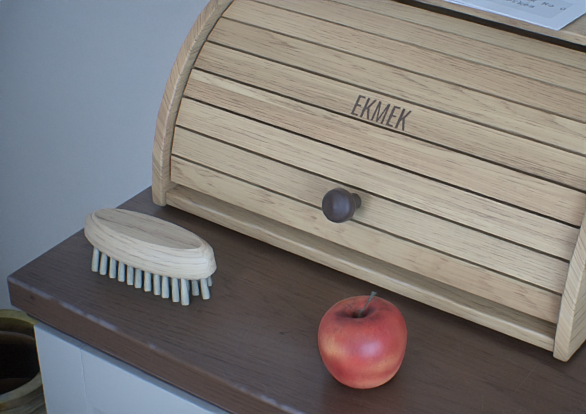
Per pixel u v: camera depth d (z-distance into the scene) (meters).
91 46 1.610
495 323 1.000
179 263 1.012
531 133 0.992
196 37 1.121
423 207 1.015
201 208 1.125
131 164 1.658
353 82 1.062
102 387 1.060
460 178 1.003
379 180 1.033
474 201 0.996
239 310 1.026
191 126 1.117
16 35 1.682
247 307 1.030
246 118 1.092
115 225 1.040
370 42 1.081
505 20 1.081
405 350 0.989
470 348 0.993
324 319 0.939
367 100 1.050
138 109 1.610
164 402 1.021
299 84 1.079
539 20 1.063
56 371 1.088
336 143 1.052
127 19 1.556
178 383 0.982
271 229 1.096
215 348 0.982
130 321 1.007
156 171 1.133
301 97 1.074
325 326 0.932
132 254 1.023
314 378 0.956
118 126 1.643
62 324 1.034
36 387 1.564
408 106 1.036
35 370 1.807
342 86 1.064
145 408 1.039
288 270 1.077
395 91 1.046
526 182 0.980
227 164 1.102
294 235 1.090
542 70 1.028
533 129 0.994
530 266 0.976
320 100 1.066
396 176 1.026
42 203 1.795
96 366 1.052
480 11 1.090
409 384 0.953
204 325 1.007
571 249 0.959
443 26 1.086
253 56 1.105
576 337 0.977
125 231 1.033
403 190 1.023
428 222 1.014
